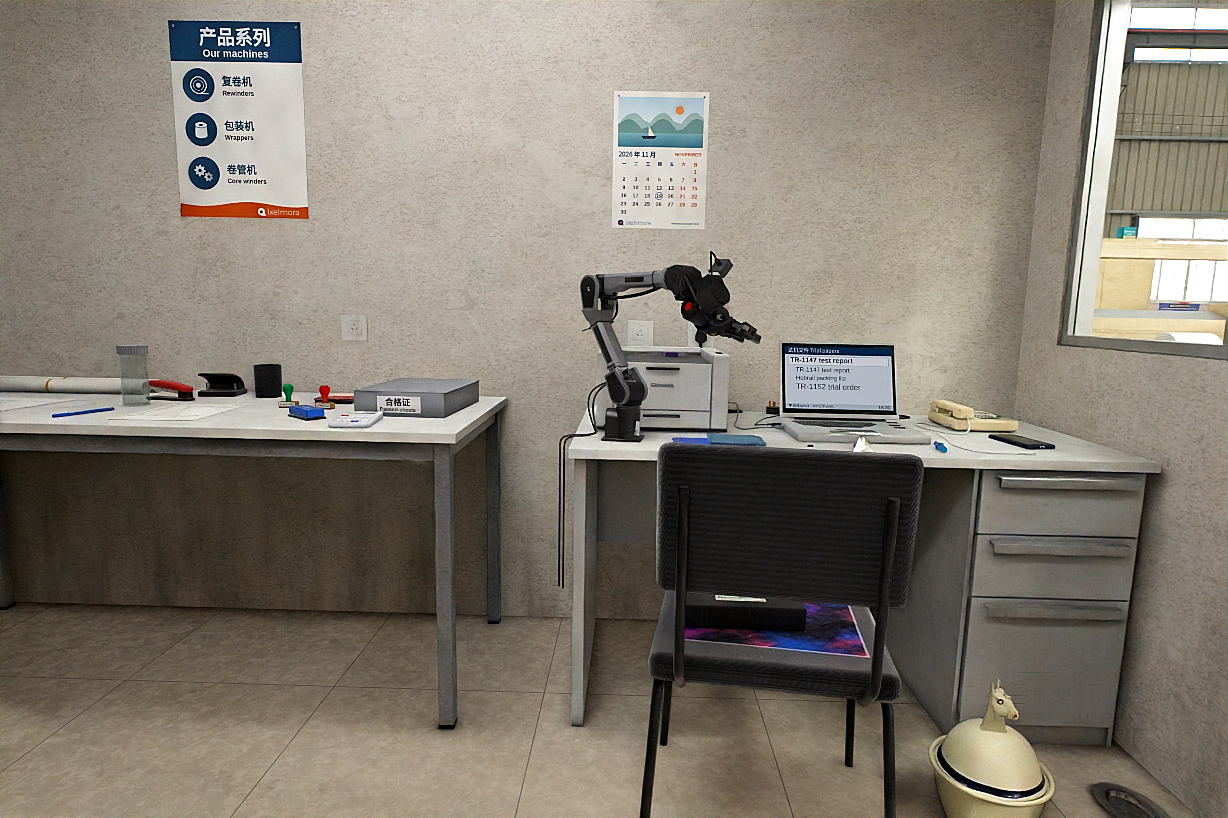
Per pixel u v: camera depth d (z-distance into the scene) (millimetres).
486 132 2286
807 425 1972
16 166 2332
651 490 2386
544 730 1848
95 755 1710
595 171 2296
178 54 2268
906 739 1842
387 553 2501
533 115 2275
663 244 2326
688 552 1205
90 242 2363
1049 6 2196
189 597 2541
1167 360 1701
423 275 2356
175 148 2313
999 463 1691
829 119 2258
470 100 2272
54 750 1726
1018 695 1791
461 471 2452
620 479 2383
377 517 2482
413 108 2279
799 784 1658
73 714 1876
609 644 2325
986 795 1435
